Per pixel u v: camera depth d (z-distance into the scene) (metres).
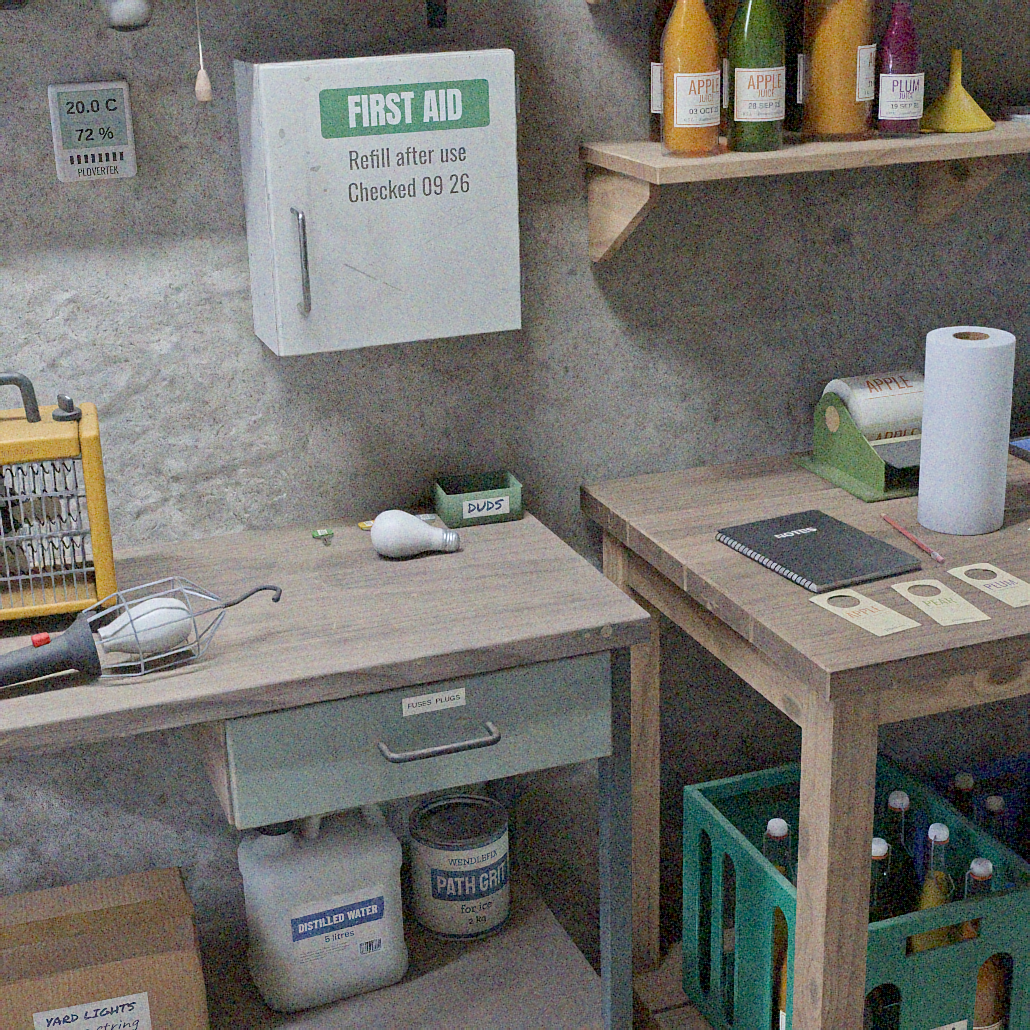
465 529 2.165
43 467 1.865
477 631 1.861
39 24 1.918
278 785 1.804
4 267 1.985
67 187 1.982
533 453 2.295
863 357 2.430
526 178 2.174
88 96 1.937
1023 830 2.818
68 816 2.222
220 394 2.121
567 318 2.252
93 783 2.220
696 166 1.987
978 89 2.362
